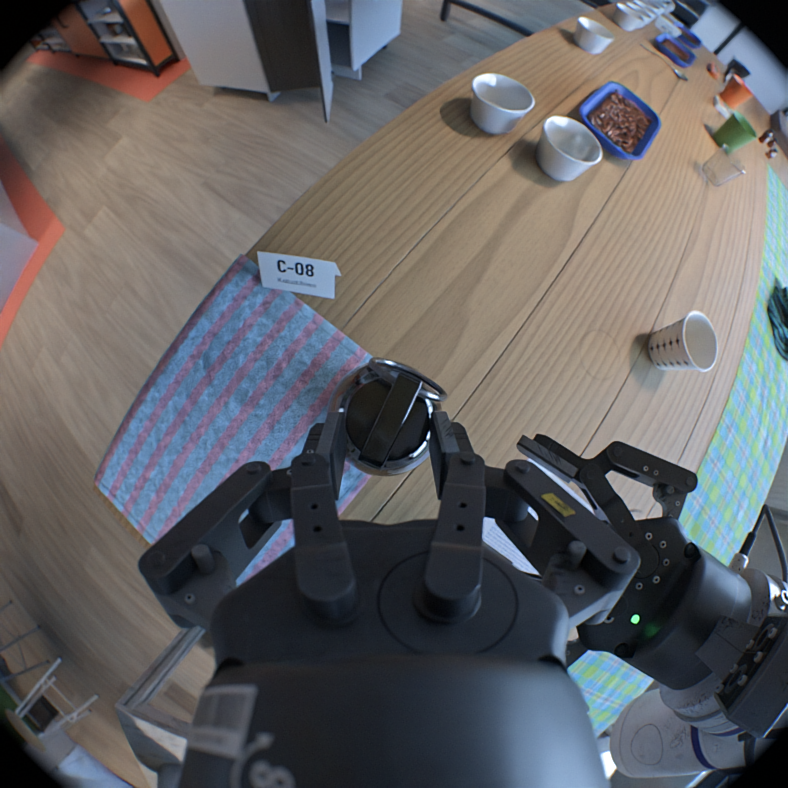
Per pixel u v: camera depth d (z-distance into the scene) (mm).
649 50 459
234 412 371
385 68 1411
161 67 1353
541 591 74
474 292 394
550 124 359
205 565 82
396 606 72
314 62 1108
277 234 386
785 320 427
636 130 412
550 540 98
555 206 406
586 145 368
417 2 1465
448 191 399
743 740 55
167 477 363
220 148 1346
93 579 1223
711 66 469
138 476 361
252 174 1348
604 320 402
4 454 1209
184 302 1310
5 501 1194
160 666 580
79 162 1301
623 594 144
